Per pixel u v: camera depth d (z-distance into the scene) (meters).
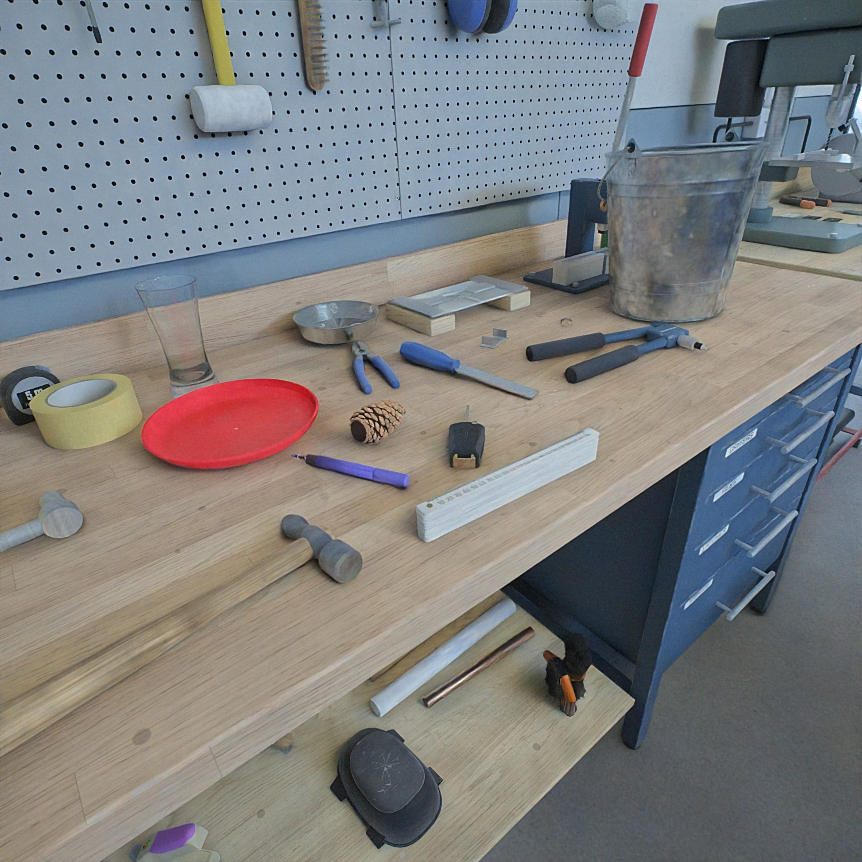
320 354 0.931
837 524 1.847
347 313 1.047
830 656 1.422
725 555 1.118
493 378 0.803
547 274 1.254
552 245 1.398
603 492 0.581
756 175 0.882
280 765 1.063
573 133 1.294
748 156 0.847
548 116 1.228
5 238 0.730
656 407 0.731
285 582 0.487
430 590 0.472
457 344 0.946
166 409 0.740
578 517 0.565
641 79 1.403
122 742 0.368
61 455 0.684
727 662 1.418
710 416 0.706
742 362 0.841
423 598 0.465
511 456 0.644
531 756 1.060
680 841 1.084
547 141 1.253
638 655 1.114
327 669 0.411
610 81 1.306
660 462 0.640
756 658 1.425
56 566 0.515
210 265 0.925
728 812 1.124
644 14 0.988
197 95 0.767
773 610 1.554
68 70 0.707
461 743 1.086
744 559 1.223
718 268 0.934
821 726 1.268
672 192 0.872
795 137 2.021
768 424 0.978
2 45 0.662
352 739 1.051
